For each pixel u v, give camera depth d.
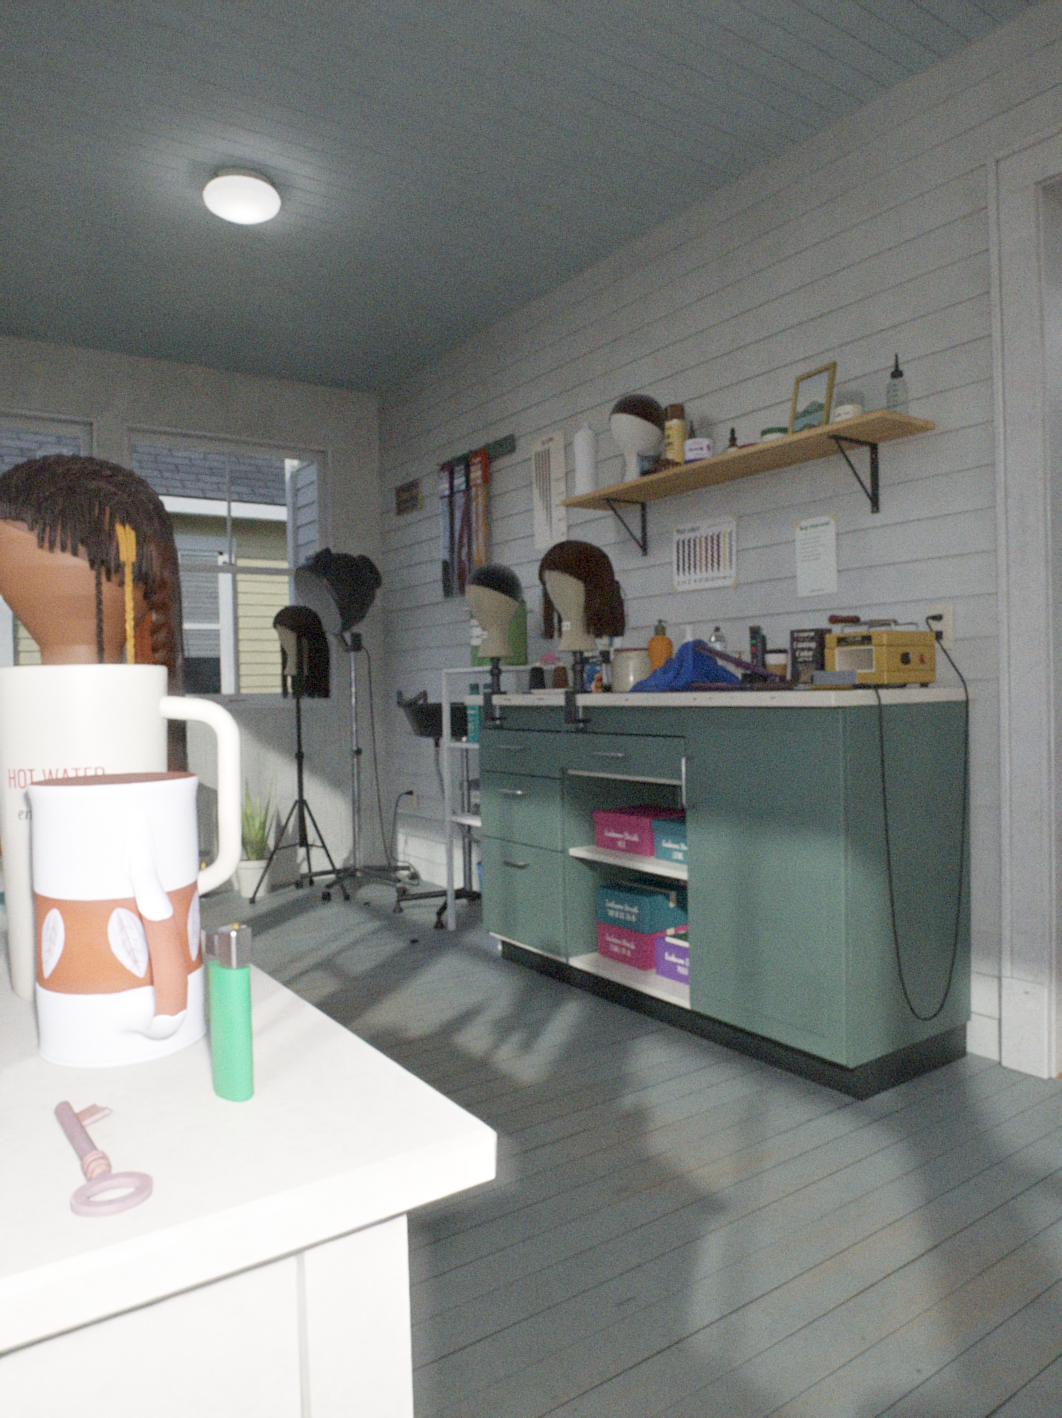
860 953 2.060
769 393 2.810
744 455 2.613
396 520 4.805
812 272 2.665
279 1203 0.344
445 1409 1.207
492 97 2.450
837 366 2.611
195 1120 0.407
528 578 3.863
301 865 4.707
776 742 2.165
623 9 2.130
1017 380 2.177
